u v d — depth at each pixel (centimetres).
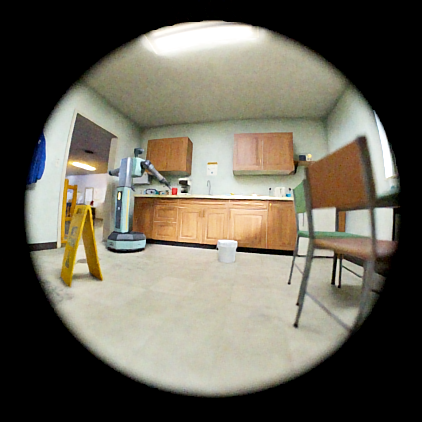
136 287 118.0
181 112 313.8
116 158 308.4
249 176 320.2
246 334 73.5
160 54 181.4
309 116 295.8
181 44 160.9
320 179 70.2
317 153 295.7
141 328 72.9
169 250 254.0
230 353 61.0
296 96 246.6
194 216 278.4
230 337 71.2
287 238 246.0
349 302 98.8
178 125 358.3
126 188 227.4
